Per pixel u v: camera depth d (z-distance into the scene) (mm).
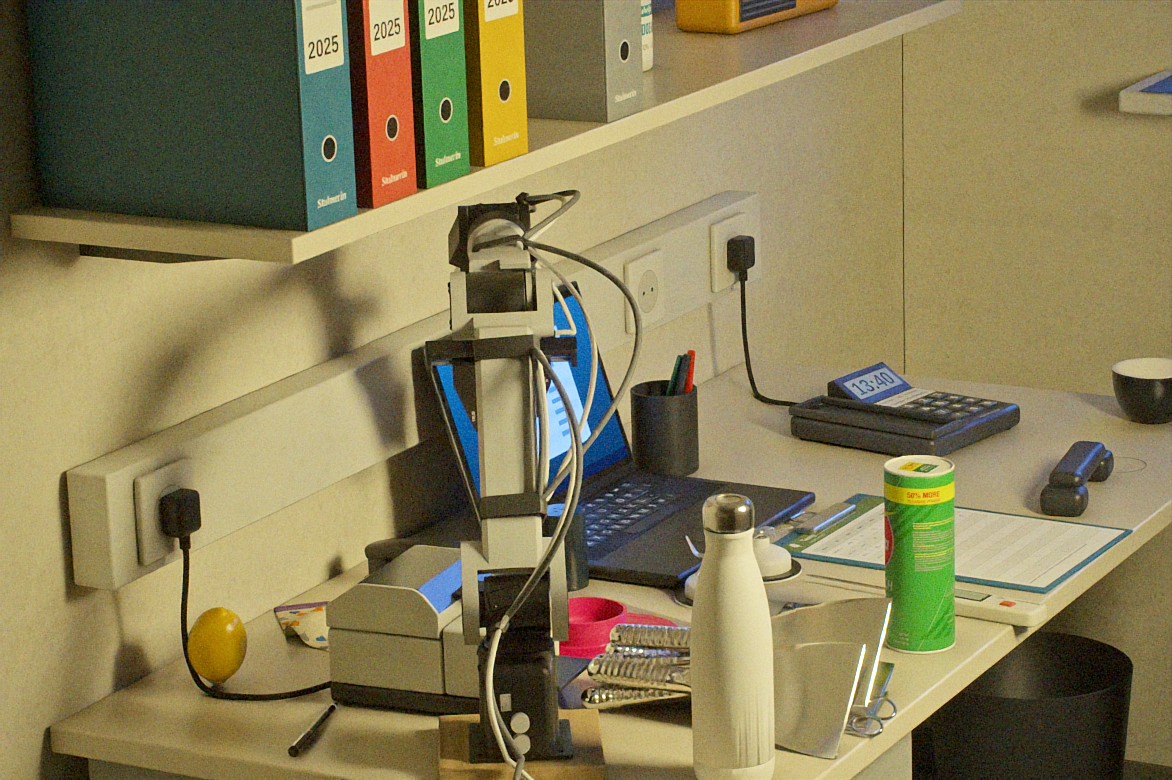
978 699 4397
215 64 2896
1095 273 4633
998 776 4420
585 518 3454
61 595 3133
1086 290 4645
